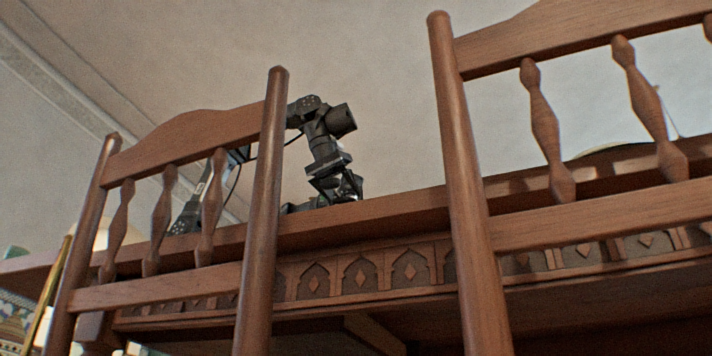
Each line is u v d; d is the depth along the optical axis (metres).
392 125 3.721
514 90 3.346
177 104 3.536
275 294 0.633
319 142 0.967
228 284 0.475
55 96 3.116
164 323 0.684
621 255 0.477
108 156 0.721
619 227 0.339
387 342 0.982
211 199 0.546
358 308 0.572
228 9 2.770
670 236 0.466
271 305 0.455
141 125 3.729
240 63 3.163
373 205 0.584
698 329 0.959
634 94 0.386
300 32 2.926
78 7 2.712
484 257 0.365
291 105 1.048
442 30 0.510
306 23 2.864
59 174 3.057
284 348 0.788
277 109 0.572
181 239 0.693
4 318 2.450
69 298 0.594
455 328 1.029
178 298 0.501
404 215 0.563
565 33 0.445
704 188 0.324
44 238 2.848
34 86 2.948
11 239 2.610
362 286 0.587
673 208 0.328
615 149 0.522
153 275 0.549
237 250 0.666
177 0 2.703
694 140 0.461
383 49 3.039
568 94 3.362
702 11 0.392
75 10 2.731
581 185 0.496
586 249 0.497
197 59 3.130
